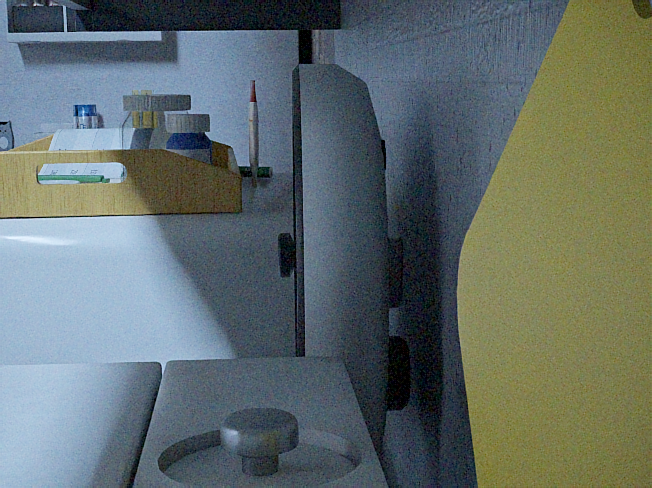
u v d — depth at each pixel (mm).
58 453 498
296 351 935
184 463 501
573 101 291
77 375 630
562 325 305
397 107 944
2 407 570
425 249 813
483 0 600
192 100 2103
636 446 254
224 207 1075
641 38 244
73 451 501
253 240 1053
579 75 285
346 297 723
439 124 743
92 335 1054
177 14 1444
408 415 918
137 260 1046
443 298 742
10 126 2081
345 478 463
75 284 1046
